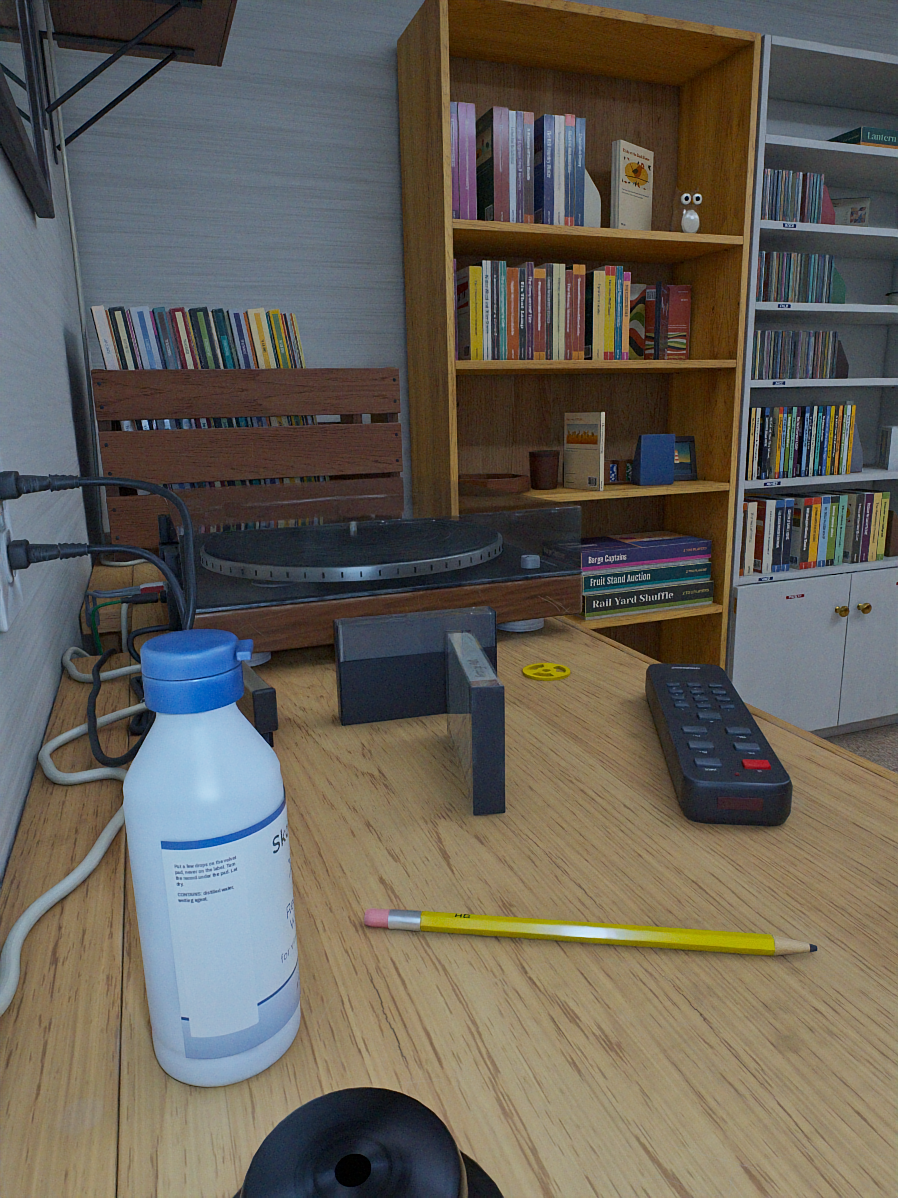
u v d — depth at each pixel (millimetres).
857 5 2305
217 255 1857
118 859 386
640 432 2314
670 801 429
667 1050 264
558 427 2220
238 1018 247
